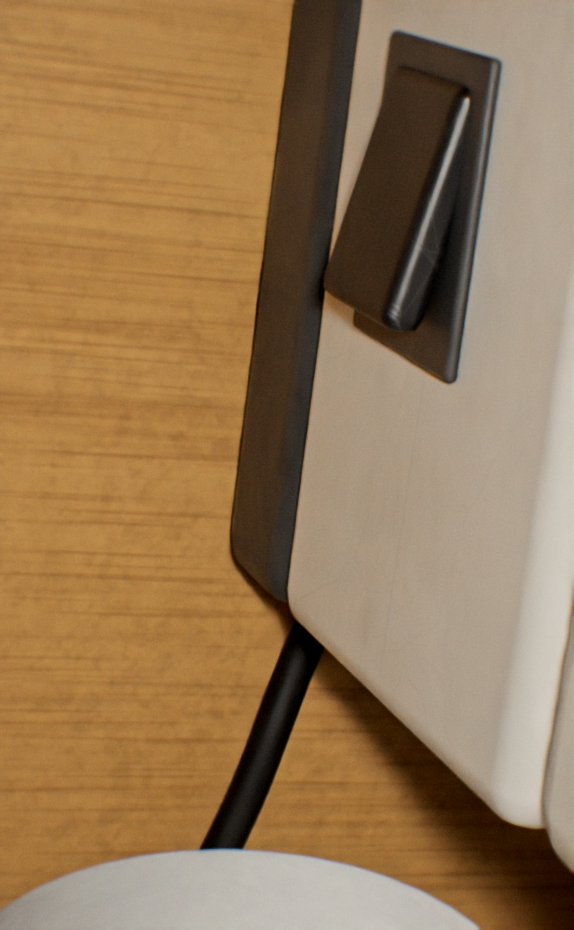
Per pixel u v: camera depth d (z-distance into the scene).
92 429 0.339
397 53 0.283
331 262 0.284
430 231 0.266
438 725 0.272
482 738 0.261
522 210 0.255
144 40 0.325
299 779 0.368
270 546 0.325
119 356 0.337
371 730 0.370
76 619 0.347
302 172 0.316
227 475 0.348
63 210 0.328
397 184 0.273
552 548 0.250
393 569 0.285
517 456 0.255
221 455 0.347
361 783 0.372
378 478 0.290
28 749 0.350
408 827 0.377
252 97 0.333
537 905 0.391
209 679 0.357
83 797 0.355
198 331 0.340
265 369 0.328
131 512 0.345
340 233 0.284
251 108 0.333
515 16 0.257
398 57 0.282
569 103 0.245
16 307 0.329
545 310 0.249
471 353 0.266
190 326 0.339
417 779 0.375
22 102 0.321
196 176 0.333
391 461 0.286
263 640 0.358
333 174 0.310
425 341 0.274
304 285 0.315
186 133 0.331
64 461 0.339
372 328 0.288
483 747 0.261
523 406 0.254
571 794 0.242
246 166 0.335
